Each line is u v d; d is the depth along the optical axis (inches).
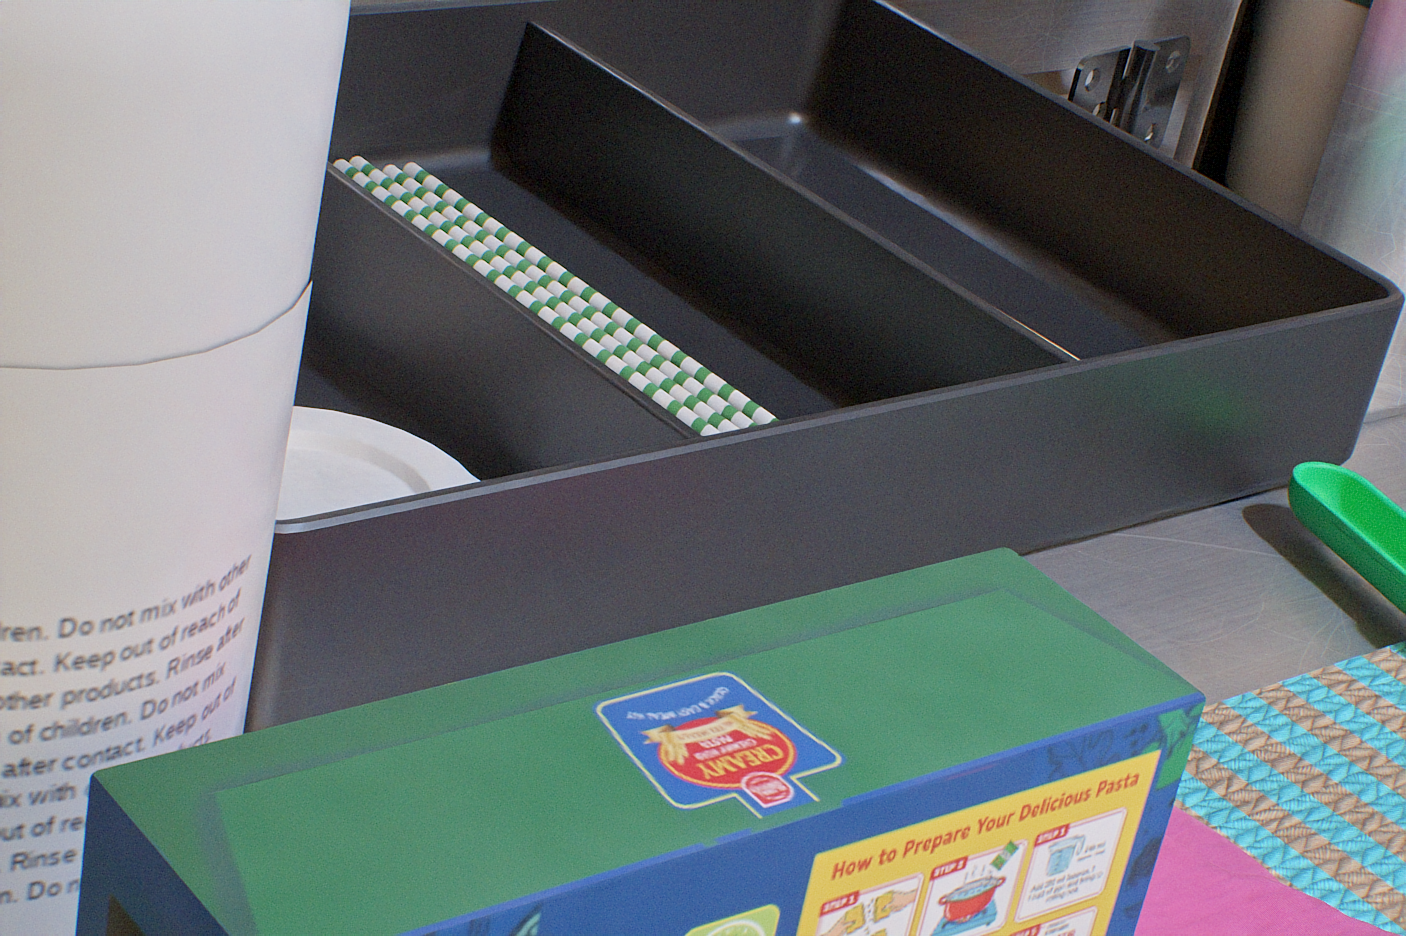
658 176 29.89
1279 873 22.53
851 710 13.31
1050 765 13.48
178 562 14.73
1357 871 22.78
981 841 13.44
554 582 22.33
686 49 32.79
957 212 32.90
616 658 13.35
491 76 31.11
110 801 11.80
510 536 21.76
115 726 14.96
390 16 29.84
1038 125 31.87
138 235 13.60
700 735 12.91
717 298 29.52
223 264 14.05
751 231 28.97
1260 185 32.27
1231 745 24.08
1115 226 31.29
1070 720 13.59
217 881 11.43
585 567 22.48
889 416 24.04
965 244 32.36
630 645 13.47
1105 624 14.43
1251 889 21.52
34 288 13.50
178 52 13.25
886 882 13.14
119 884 11.86
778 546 23.92
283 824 11.80
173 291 13.89
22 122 13.09
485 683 12.98
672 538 22.99
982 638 14.07
